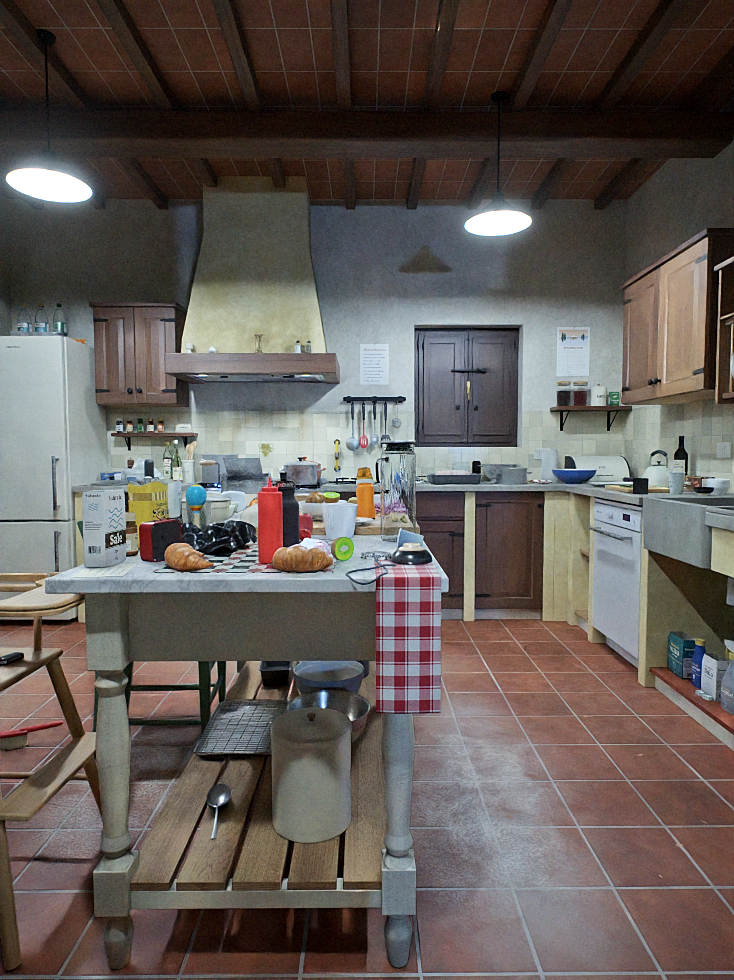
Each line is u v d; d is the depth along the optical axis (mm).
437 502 4000
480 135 3182
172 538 1436
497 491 4013
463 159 3860
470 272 4500
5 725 2512
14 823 1846
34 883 1588
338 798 1463
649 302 3407
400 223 4476
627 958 1348
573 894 1544
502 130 3181
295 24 2642
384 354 4529
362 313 4515
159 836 1468
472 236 4485
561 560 4028
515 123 3179
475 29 2676
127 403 4247
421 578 1217
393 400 4510
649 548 2801
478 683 2960
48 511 3908
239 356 3936
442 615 4096
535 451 4565
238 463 2640
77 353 4066
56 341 3845
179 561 1271
